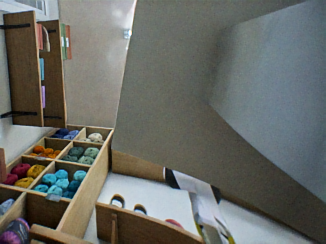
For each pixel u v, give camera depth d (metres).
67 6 1.971
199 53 0.282
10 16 1.277
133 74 0.316
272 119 0.138
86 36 1.933
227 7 0.266
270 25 0.165
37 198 1.008
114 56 1.855
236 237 1.107
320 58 0.123
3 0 1.308
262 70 0.157
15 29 1.274
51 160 1.308
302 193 0.270
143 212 1.053
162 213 1.161
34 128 1.597
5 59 1.311
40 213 1.009
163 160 0.314
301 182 0.122
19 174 1.237
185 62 0.289
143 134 0.321
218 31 0.272
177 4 0.285
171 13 0.289
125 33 1.704
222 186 0.291
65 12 1.986
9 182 1.138
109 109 1.927
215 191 0.796
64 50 1.650
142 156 0.325
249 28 0.193
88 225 1.098
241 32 0.207
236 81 0.192
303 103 0.123
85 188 1.071
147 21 0.301
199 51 0.281
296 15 0.147
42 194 1.000
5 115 1.298
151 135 0.317
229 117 0.192
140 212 1.012
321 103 0.116
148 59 0.306
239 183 0.285
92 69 1.946
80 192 1.006
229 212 1.216
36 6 1.739
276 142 0.134
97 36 1.893
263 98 0.149
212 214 0.693
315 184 0.117
